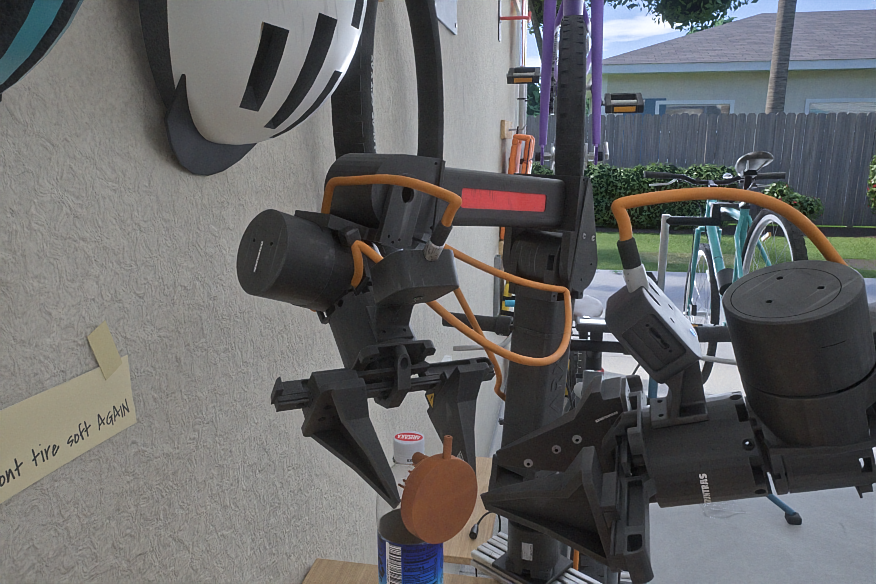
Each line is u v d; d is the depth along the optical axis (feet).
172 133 1.533
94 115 1.365
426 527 1.326
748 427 1.094
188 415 1.759
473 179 1.831
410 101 4.104
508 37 10.457
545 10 4.228
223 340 1.927
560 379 2.316
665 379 1.101
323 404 1.373
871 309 1.222
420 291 1.363
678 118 34.780
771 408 1.050
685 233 32.297
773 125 34.029
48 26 0.812
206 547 1.878
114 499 1.475
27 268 1.209
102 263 1.406
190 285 1.744
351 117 2.407
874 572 7.158
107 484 1.449
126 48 1.455
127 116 1.467
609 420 1.347
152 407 1.600
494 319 4.335
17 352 1.194
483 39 7.447
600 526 1.080
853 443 1.013
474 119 6.978
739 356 1.071
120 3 1.430
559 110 3.527
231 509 2.016
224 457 1.960
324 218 1.536
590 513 1.180
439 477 1.333
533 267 2.236
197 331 1.786
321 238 1.509
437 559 2.228
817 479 1.066
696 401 1.164
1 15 0.766
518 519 1.236
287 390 1.390
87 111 1.344
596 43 4.217
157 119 1.575
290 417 2.437
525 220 2.031
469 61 6.467
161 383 1.633
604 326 4.057
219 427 1.924
